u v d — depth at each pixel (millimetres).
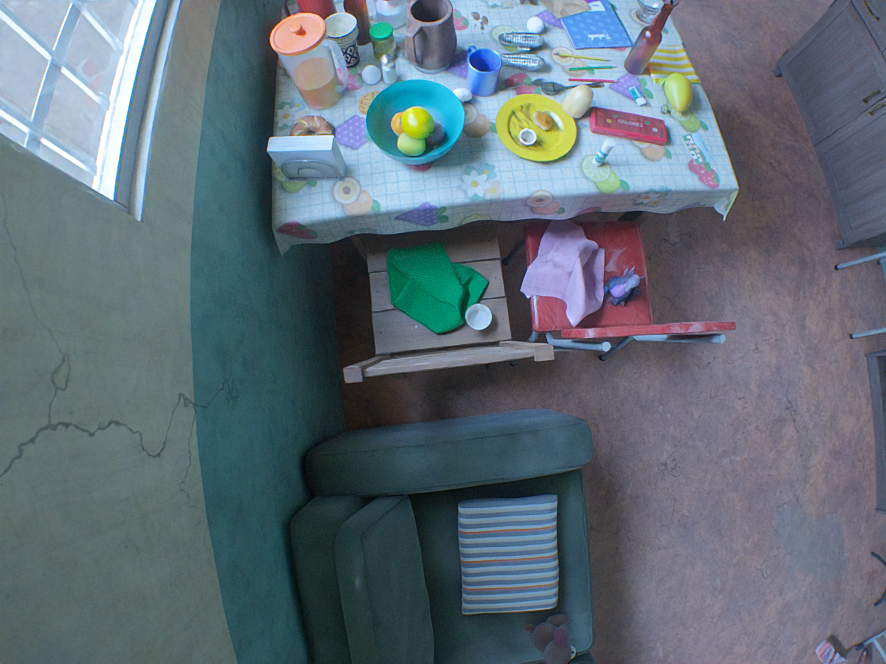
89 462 367
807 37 1507
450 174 935
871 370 1583
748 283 1675
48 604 262
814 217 1725
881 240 1521
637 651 1451
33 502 282
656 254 1694
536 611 1110
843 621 1420
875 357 1556
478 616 1116
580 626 1102
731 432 1583
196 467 583
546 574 1061
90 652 288
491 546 1079
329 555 829
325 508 911
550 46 991
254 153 948
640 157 942
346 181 934
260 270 949
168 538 476
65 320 362
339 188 932
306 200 929
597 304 1171
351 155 944
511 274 1684
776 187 1745
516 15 1008
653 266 1686
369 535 845
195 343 635
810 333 1640
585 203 984
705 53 1861
